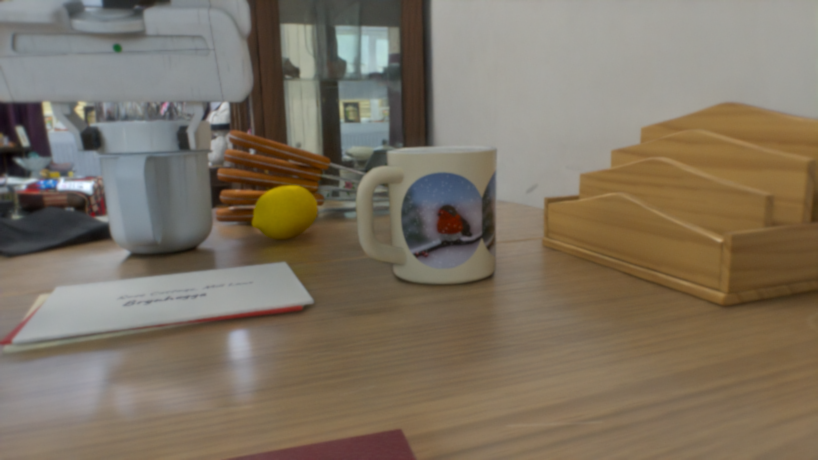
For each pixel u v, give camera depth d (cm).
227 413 23.5
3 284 44.8
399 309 36.0
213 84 47.2
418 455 20.1
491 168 41.0
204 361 28.8
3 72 44.4
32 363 29.2
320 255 51.7
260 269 44.5
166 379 26.8
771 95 47.7
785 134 40.7
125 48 45.1
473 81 98.7
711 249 35.4
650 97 60.5
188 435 21.9
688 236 37.0
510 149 88.8
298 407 23.8
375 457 16.8
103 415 23.6
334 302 37.8
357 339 31.2
